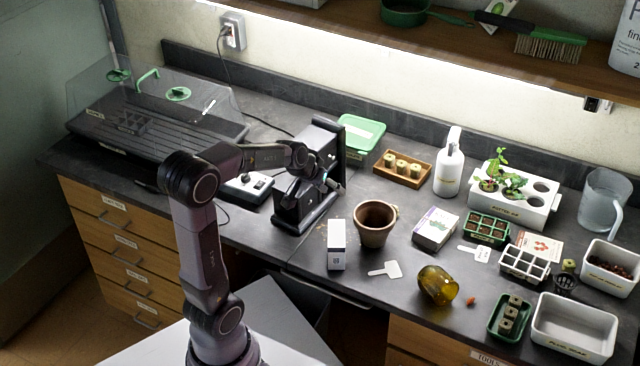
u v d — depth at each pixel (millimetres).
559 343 1426
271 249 1692
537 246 1690
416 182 1886
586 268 1564
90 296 2695
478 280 1610
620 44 1449
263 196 1815
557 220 1769
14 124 2210
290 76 2150
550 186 1778
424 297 1570
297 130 2086
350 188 1872
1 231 2308
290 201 1337
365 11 1712
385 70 1958
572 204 1817
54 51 2264
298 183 1351
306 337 1649
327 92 2096
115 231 2103
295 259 1665
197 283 1176
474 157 1967
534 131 1836
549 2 1592
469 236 1719
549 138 1826
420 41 1589
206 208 1087
